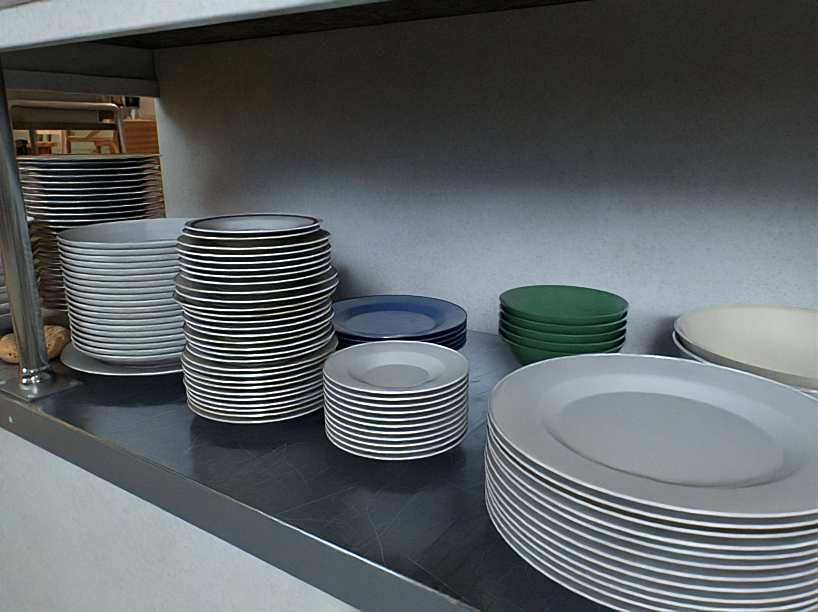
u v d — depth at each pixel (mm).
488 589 438
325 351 691
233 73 1183
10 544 860
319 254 655
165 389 778
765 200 750
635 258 848
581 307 854
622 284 865
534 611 418
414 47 962
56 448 710
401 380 618
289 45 1095
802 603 374
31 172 1073
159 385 790
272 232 625
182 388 781
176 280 667
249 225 719
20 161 1033
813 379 535
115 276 750
